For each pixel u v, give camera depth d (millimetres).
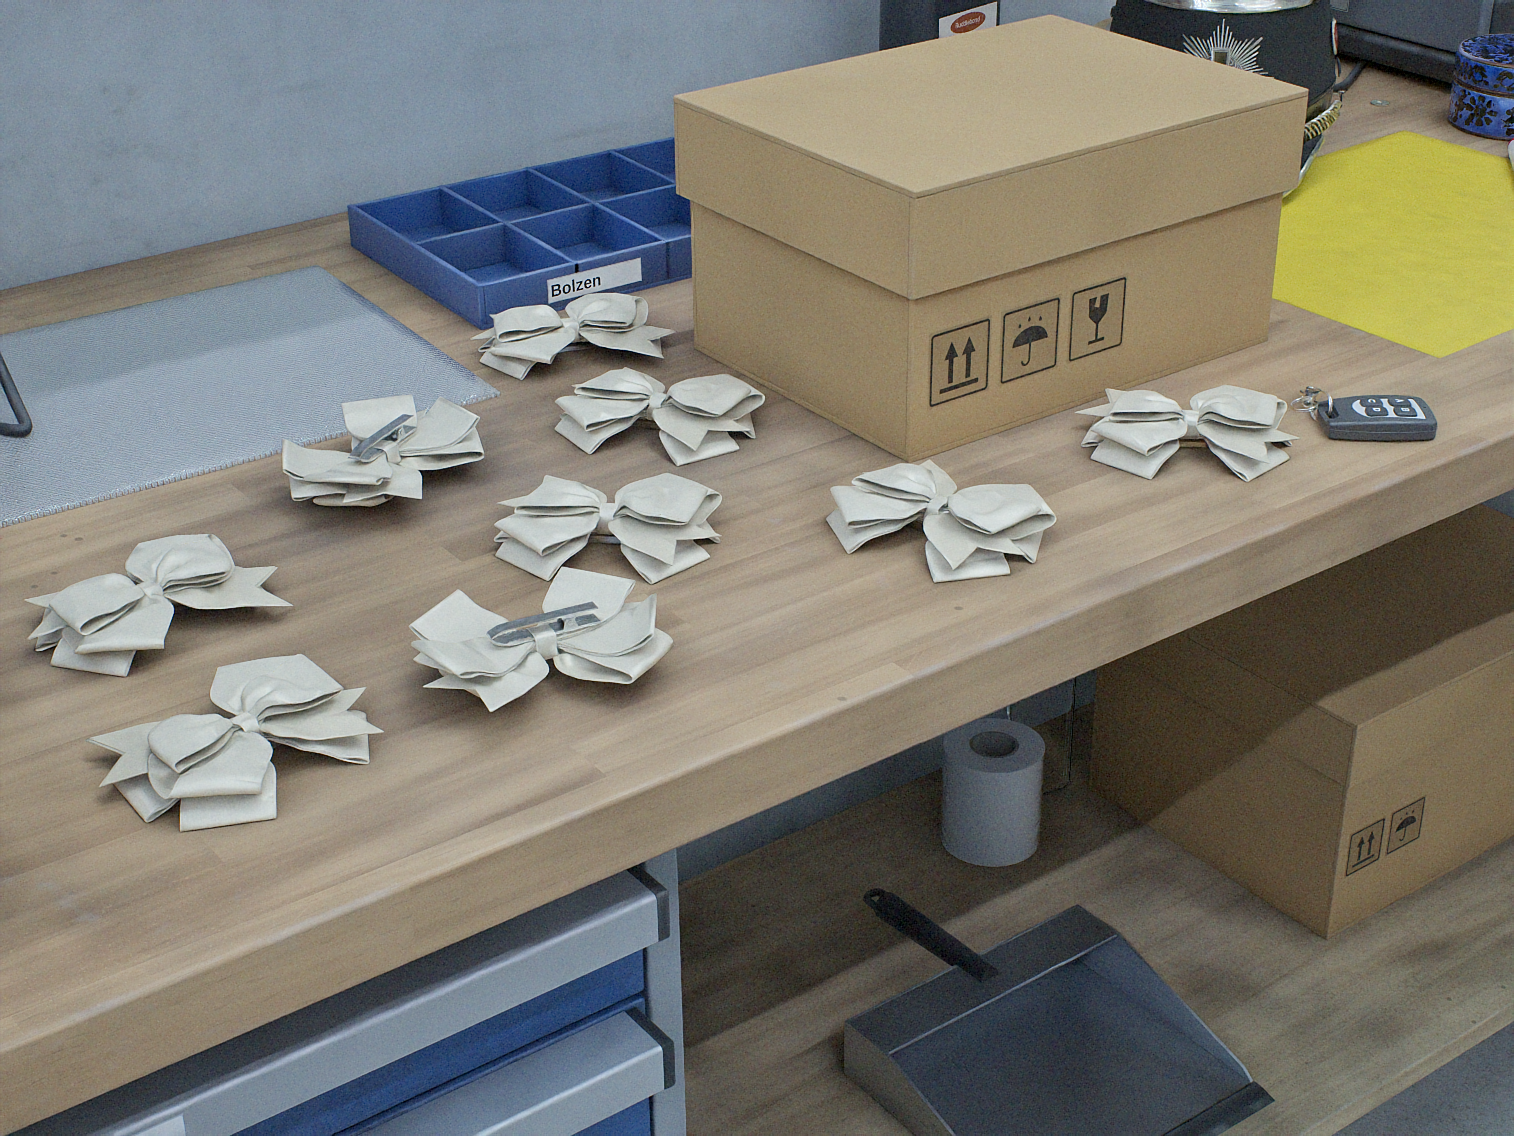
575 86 1692
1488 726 1911
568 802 942
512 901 931
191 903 882
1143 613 1117
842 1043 1773
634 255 1452
